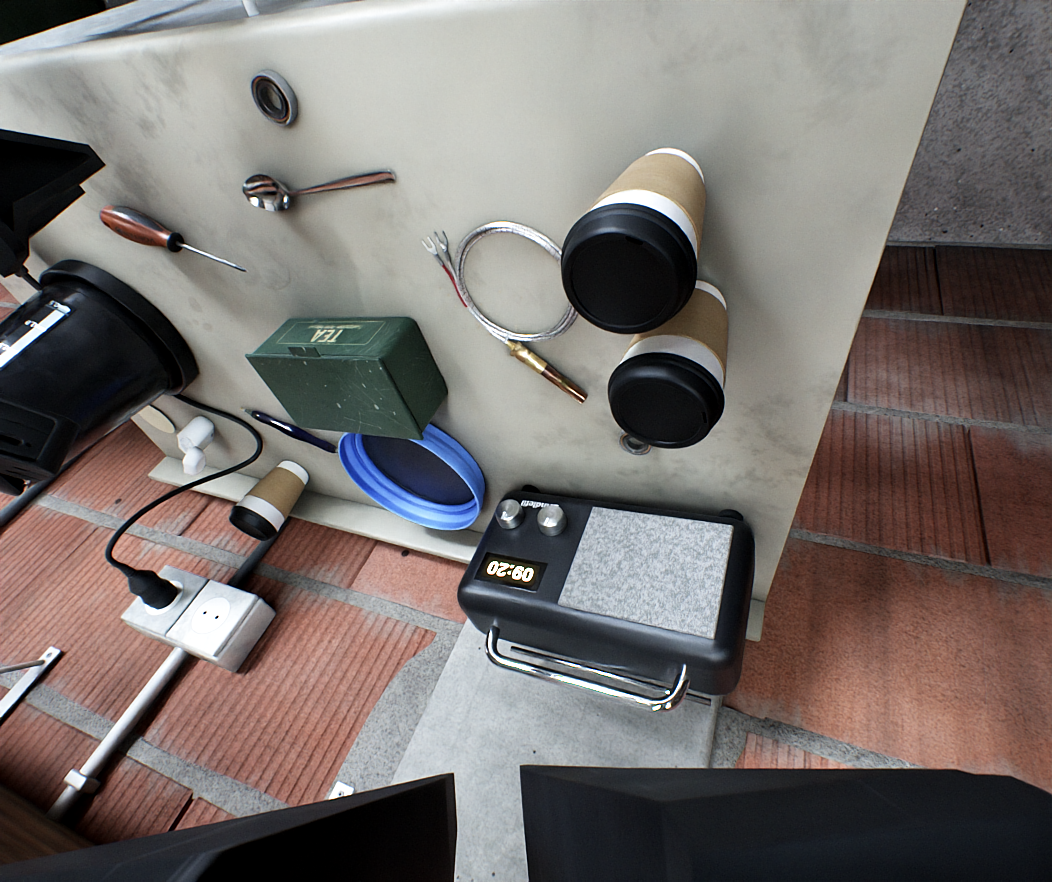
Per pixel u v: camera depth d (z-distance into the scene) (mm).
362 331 480
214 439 824
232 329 593
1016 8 819
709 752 547
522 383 493
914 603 629
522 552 532
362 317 500
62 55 412
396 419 493
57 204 283
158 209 494
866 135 272
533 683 615
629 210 242
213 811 599
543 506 564
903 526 693
